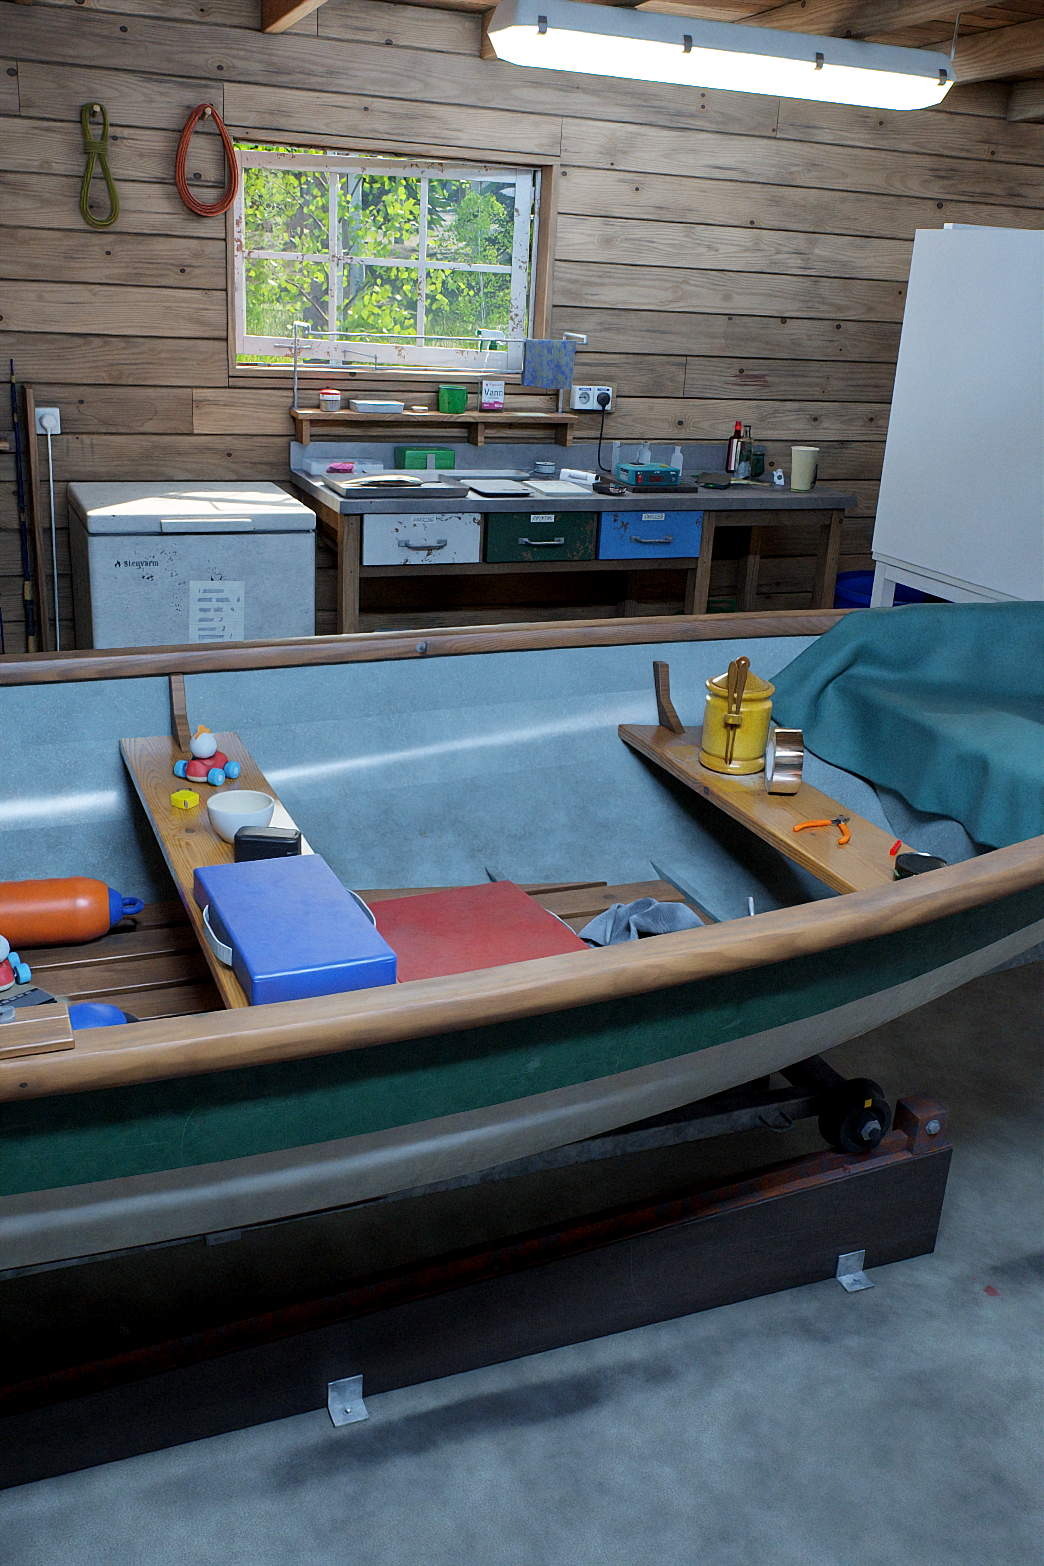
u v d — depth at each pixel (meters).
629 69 3.486
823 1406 2.058
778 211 4.797
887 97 3.757
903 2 3.468
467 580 4.819
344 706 2.847
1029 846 1.892
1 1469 1.827
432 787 2.869
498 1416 2.005
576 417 4.632
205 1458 1.906
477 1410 2.013
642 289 4.705
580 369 4.718
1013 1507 1.907
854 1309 2.256
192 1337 1.899
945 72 3.753
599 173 4.517
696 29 3.479
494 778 2.901
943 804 2.723
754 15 4.069
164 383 4.229
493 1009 1.506
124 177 4.002
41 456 4.167
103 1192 1.462
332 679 2.827
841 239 4.923
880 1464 1.963
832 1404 2.063
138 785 2.479
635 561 4.399
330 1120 1.514
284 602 3.977
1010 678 2.987
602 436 4.830
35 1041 1.344
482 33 4.228
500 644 2.896
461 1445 1.952
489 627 2.913
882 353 5.141
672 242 4.690
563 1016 1.588
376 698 2.865
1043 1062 3.016
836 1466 1.955
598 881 2.685
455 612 4.843
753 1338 2.181
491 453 4.679
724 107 4.602
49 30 3.812
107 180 3.957
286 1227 2.365
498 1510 1.854
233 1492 1.857
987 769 2.598
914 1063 2.981
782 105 4.674
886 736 2.868
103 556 3.746
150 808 2.372
